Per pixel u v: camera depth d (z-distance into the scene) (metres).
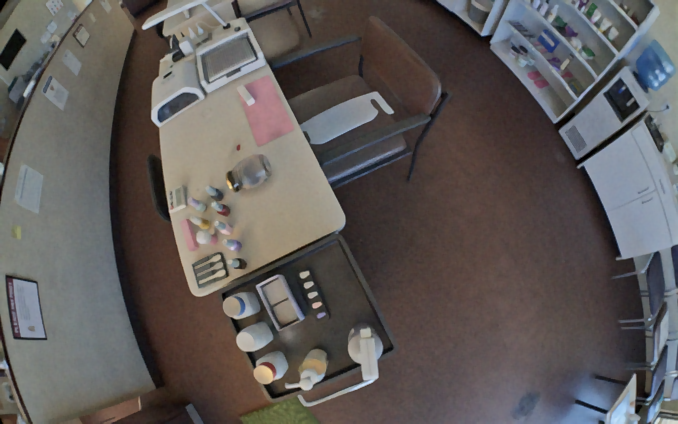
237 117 0.771
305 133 1.095
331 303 0.606
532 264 1.361
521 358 1.201
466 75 1.765
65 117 0.943
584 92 1.173
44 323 0.475
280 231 0.669
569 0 0.825
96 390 0.606
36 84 0.535
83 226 1.049
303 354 0.572
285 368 0.533
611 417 0.581
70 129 1.011
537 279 1.334
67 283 0.760
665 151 0.680
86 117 1.225
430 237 1.424
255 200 0.692
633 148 0.896
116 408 1.044
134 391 0.877
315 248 0.618
